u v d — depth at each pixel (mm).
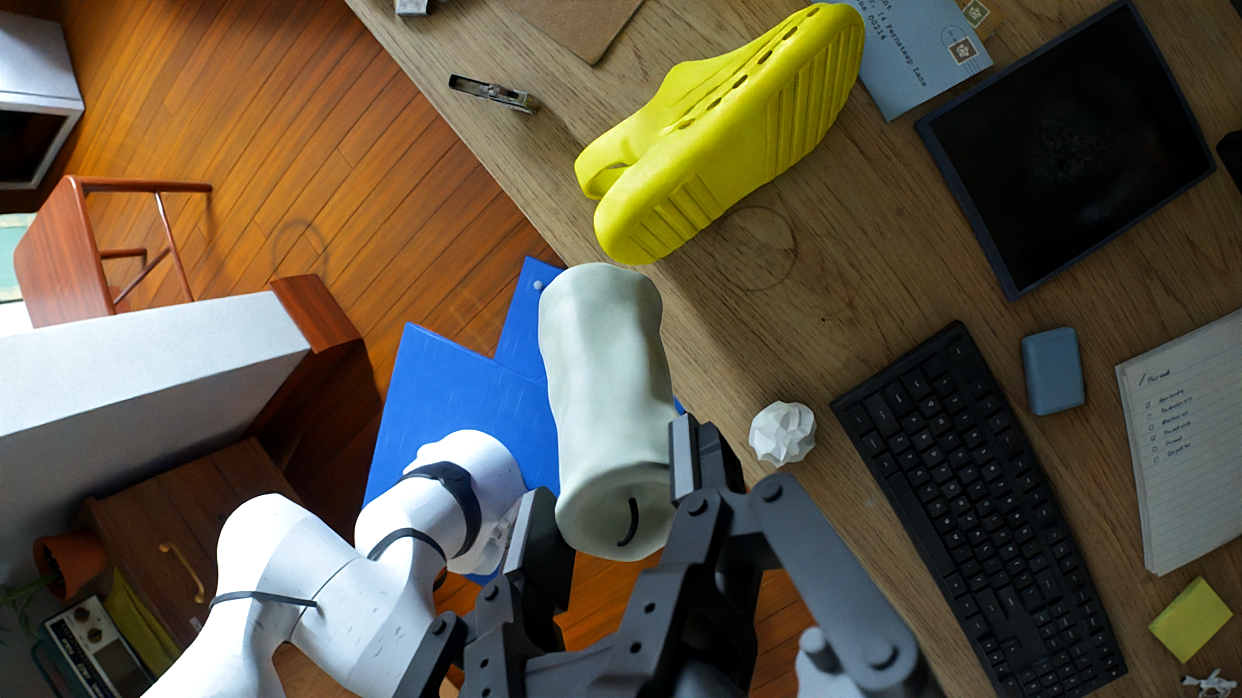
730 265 527
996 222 450
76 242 1175
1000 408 462
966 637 509
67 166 1800
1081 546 475
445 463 746
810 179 496
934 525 500
